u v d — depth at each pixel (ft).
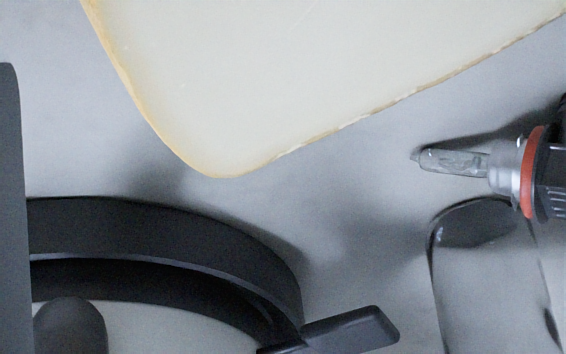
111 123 1.328
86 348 1.170
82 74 1.258
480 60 1.178
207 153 1.110
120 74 1.011
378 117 1.371
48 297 1.400
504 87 1.351
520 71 1.331
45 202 1.419
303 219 1.524
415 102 1.356
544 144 1.335
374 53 1.105
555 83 1.355
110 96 1.291
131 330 1.401
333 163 1.433
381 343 1.511
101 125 1.329
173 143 1.080
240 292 1.553
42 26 1.195
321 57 1.078
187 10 0.971
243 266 1.491
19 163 0.353
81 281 1.414
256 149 1.135
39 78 1.256
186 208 1.476
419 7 1.084
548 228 1.604
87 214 1.417
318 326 1.476
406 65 1.136
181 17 0.974
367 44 1.092
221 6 0.983
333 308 1.717
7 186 0.339
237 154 1.129
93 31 1.208
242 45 1.026
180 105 1.048
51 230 1.401
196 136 1.086
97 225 1.412
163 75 1.013
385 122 1.380
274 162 1.419
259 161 1.150
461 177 1.486
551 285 1.731
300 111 1.121
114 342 1.387
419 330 1.799
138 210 1.439
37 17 1.184
